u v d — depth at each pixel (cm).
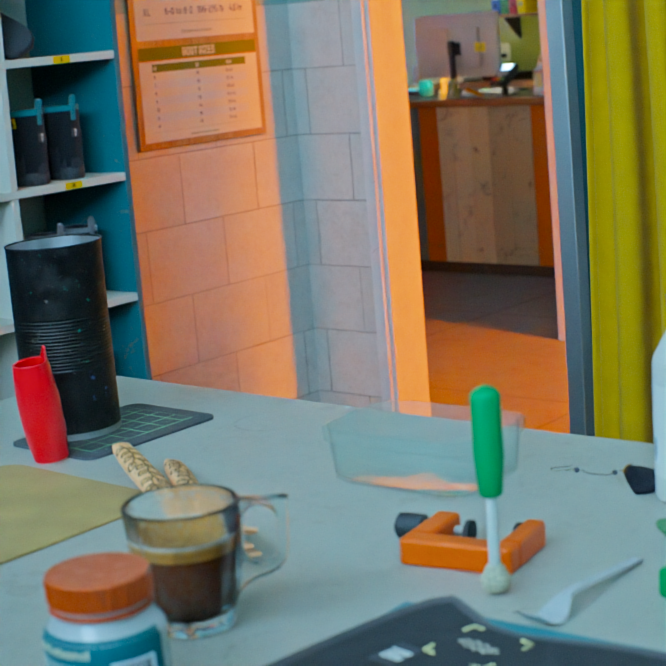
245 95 423.9
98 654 81.0
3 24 323.3
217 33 413.4
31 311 145.5
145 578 83.0
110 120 347.5
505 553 102.9
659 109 241.2
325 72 433.1
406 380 442.2
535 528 106.9
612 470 125.9
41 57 325.7
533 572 103.8
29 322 145.9
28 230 365.8
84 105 352.4
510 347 590.4
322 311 452.3
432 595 101.1
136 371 359.0
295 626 97.4
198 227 414.2
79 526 120.7
